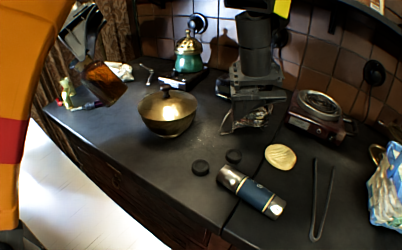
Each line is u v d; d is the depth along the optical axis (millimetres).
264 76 302
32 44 92
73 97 650
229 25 558
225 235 293
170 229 568
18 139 118
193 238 491
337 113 380
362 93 389
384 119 364
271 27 260
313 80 490
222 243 391
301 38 436
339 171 330
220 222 293
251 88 321
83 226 277
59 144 1483
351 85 407
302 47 451
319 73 463
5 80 93
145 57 881
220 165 374
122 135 464
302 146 390
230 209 307
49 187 335
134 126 484
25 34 85
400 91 272
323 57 424
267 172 351
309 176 333
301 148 386
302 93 440
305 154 373
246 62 293
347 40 338
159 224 610
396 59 234
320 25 370
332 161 351
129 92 621
